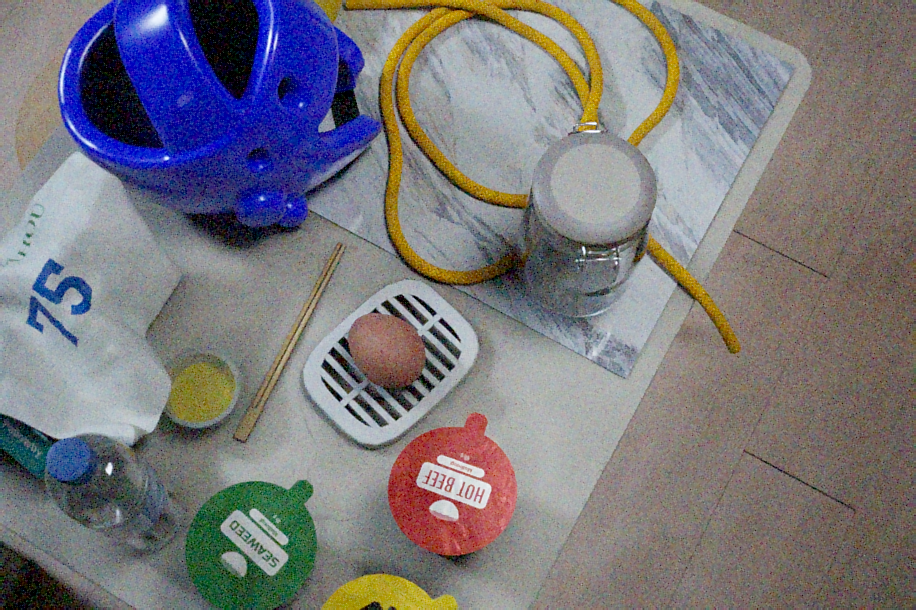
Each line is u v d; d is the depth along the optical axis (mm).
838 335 1780
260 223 996
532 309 1024
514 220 1056
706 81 1111
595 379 1002
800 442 1717
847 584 1640
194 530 848
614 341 1013
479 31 1133
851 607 1628
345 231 1054
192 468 973
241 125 897
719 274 1818
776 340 1777
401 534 952
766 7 2005
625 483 1694
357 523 955
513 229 1053
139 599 933
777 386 1749
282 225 1032
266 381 997
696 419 1730
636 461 1706
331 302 1029
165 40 866
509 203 1053
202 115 887
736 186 1071
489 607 930
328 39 944
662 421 1729
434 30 1120
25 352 912
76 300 910
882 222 1851
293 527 849
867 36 1982
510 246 1047
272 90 895
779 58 1121
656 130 1091
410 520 851
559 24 1136
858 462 1705
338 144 987
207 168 918
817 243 1837
